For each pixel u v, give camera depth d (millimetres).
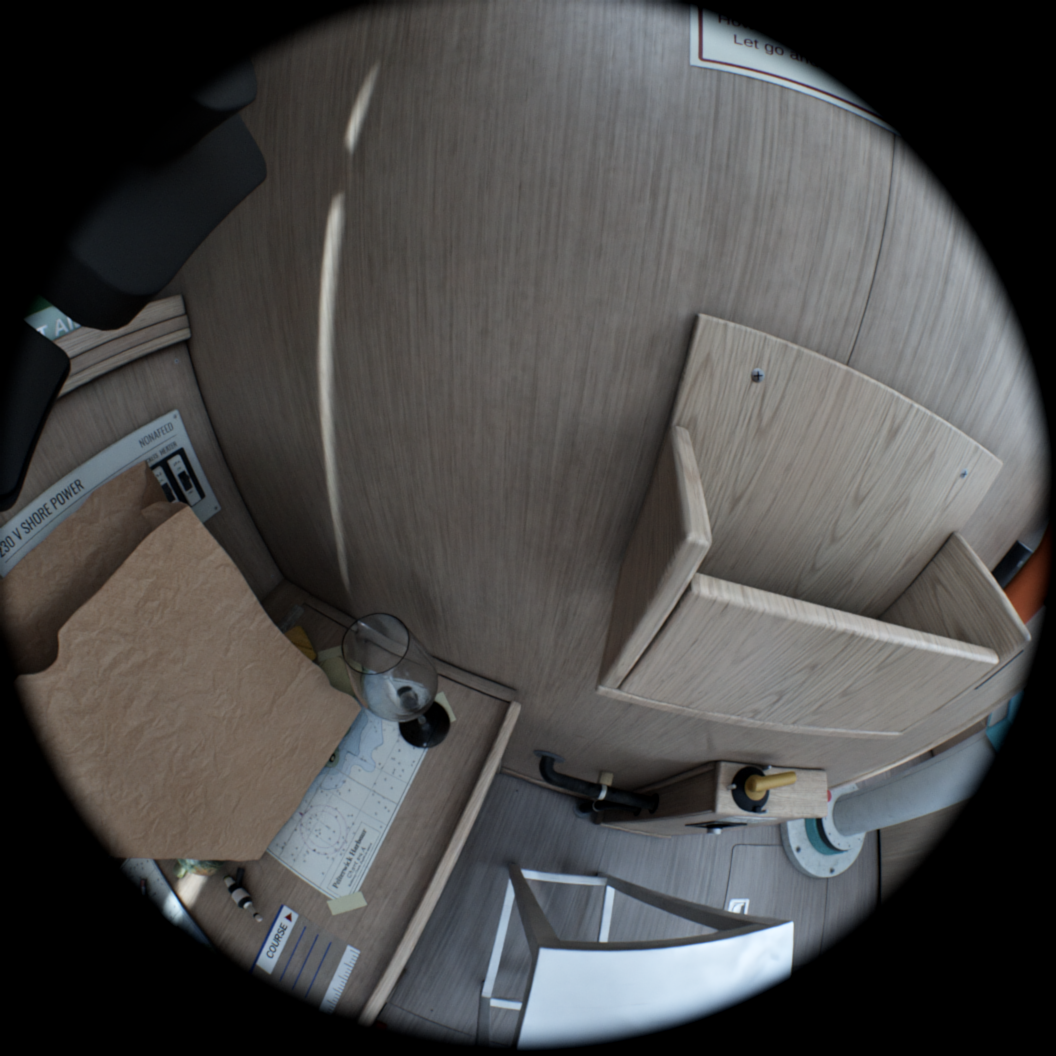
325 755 298
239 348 236
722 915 201
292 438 281
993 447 70
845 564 150
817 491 137
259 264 175
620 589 186
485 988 305
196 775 139
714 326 118
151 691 114
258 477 356
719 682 117
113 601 92
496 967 361
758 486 151
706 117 66
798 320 106
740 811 318
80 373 134
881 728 100
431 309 167
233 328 223
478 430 206
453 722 379
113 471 207
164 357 238
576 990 111
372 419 230
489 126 95
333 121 99
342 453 265
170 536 129
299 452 289
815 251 84
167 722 122
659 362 145
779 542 162
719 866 615
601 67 63
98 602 83
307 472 303
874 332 89
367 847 237
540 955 146
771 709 118
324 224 146
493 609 319
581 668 333
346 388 221
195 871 125
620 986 110
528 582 275
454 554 288
